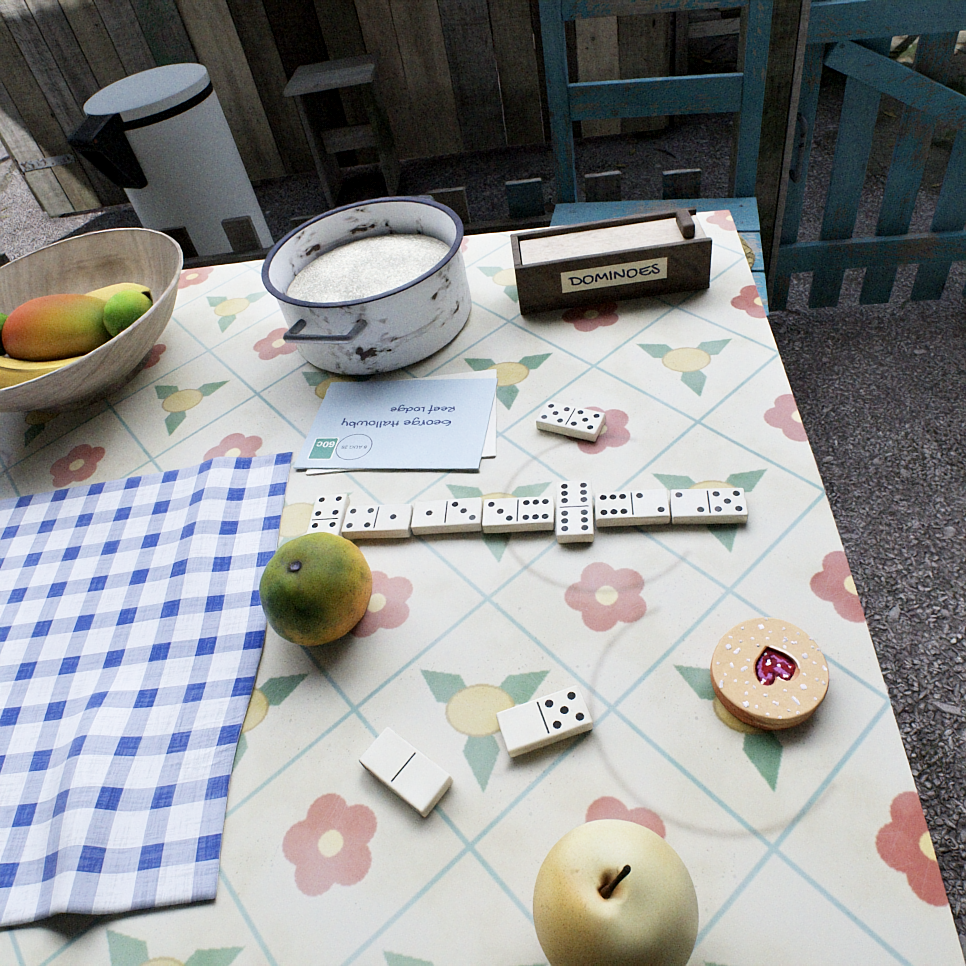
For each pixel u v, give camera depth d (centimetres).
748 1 120.9
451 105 272.5
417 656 49.5
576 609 50.2
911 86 141.4
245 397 72.4
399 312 66.6
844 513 145.9
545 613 50.3
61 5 249.4
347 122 279.5
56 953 39.7
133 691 50.6
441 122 277.6
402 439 64.0
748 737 42.5
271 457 65.3
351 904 39.5
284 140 286.1
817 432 161.8
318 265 76.4
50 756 48.1
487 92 268.1
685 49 260.3
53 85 270.9
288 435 67.5
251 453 66.6
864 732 41.5
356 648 50.7
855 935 34.8
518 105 271.1
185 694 50.0
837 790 39.6
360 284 71.6
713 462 57.3
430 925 38.2
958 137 150.4
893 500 146.1
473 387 67.3
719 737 42.7
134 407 74.2
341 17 251.4
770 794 40.1
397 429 65.0
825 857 37.4
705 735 43.0
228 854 42.3
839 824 38.4
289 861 41.6
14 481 69.3
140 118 179.4
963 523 139.8
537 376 67.7
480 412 64.8
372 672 49.2
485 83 265.7
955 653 122.5
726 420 60.2
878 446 156.3
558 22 129.2
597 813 40.9
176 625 54.2
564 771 42.8
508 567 53.5
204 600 55.4
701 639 47.2
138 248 83.3
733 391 62.3
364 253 76.0
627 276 71.5
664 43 251.3
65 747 48.0
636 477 57.5
